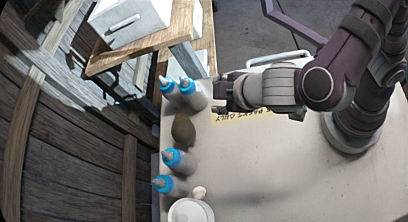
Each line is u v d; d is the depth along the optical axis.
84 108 0.916
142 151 1.392
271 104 0.194
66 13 0.761
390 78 0.247
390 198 0.371
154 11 0.720
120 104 1.244
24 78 0.558
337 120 0.425
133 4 0.671
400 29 0.161
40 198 0.540
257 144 0.535
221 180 0.519
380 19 0.120
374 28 0.125
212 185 0.519
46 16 0.660
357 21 0.130
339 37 0.142
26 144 0.539
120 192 1.061
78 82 0.839
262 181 0.492
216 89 0.278
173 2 0.892
